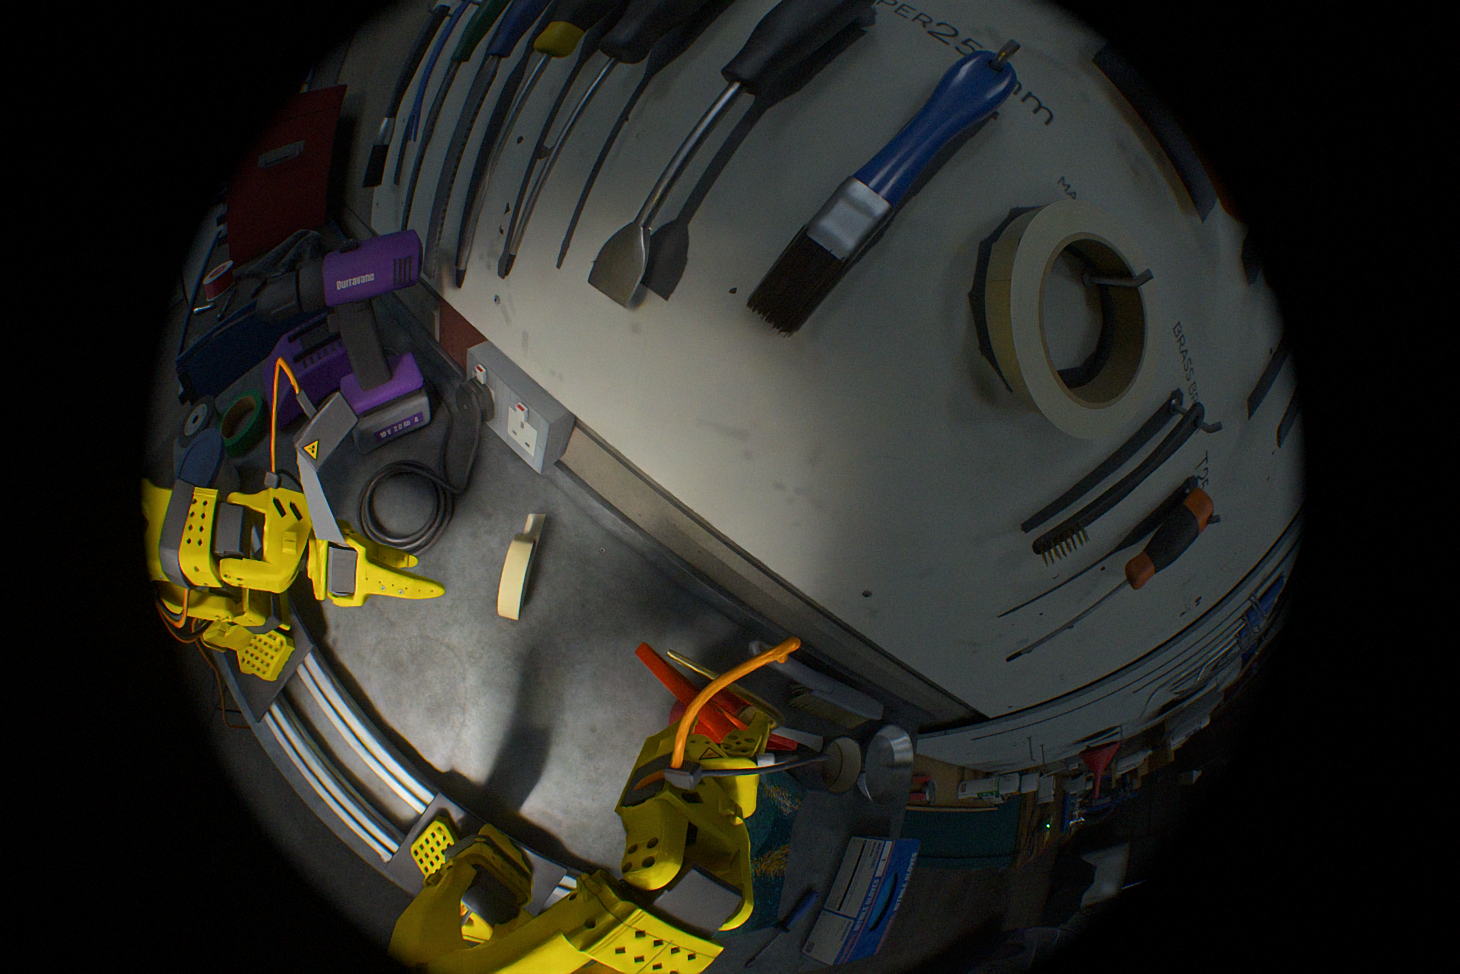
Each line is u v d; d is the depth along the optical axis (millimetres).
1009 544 187
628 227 125
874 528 228
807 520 248
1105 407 81
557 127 121
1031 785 386
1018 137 53
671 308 188
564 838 165
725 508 272
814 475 222
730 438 230
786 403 199
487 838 90
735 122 106
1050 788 479
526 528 348
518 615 251
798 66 73
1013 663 256
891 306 143
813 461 216
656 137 120
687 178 134
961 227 102
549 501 385
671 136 118
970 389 148
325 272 94
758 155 116
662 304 188
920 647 292
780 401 200
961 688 318
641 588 390
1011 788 391
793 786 281
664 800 84
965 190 89
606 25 58
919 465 187
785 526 259
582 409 268
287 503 77
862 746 381
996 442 156
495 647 256
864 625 300
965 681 305
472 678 224
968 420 158
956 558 213
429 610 232
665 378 220
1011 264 77
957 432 165
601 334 217
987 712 341
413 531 260
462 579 272
